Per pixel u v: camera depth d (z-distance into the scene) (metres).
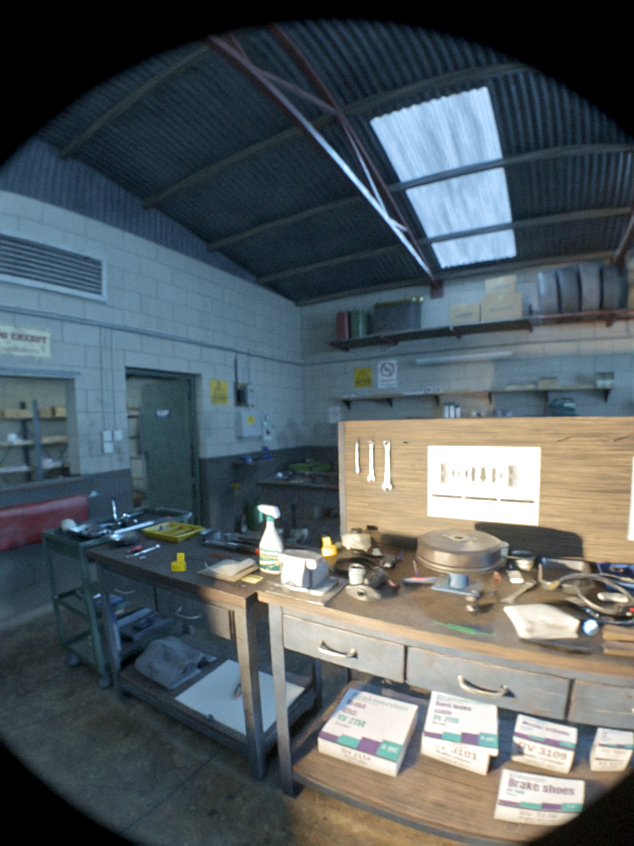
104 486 3.410
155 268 3.798
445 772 1.266
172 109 2.568
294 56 2.028
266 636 2.539
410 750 1.385
